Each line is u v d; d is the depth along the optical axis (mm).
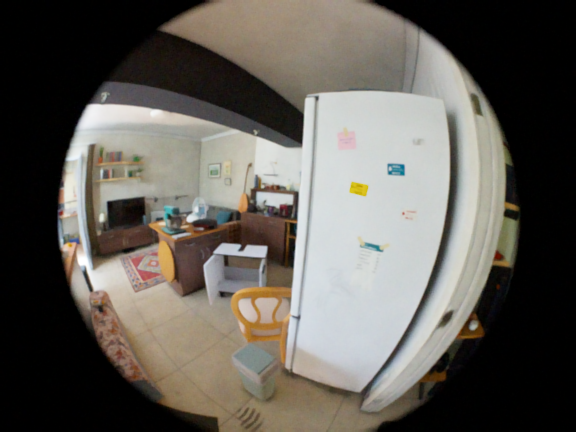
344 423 496
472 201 347
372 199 611
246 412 604
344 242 688
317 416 596
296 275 823
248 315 1174
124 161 2442
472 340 443
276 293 887
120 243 2358
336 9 464
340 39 786
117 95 541
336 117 623
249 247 2089
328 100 623
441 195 473
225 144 3734
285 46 952
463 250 377
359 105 567
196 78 921
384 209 593
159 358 842
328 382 833
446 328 374
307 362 886
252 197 3389
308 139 697
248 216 3112
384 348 634
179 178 3853
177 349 1025
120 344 514
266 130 1957
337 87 1579
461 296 351
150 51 482
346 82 1436
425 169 492
